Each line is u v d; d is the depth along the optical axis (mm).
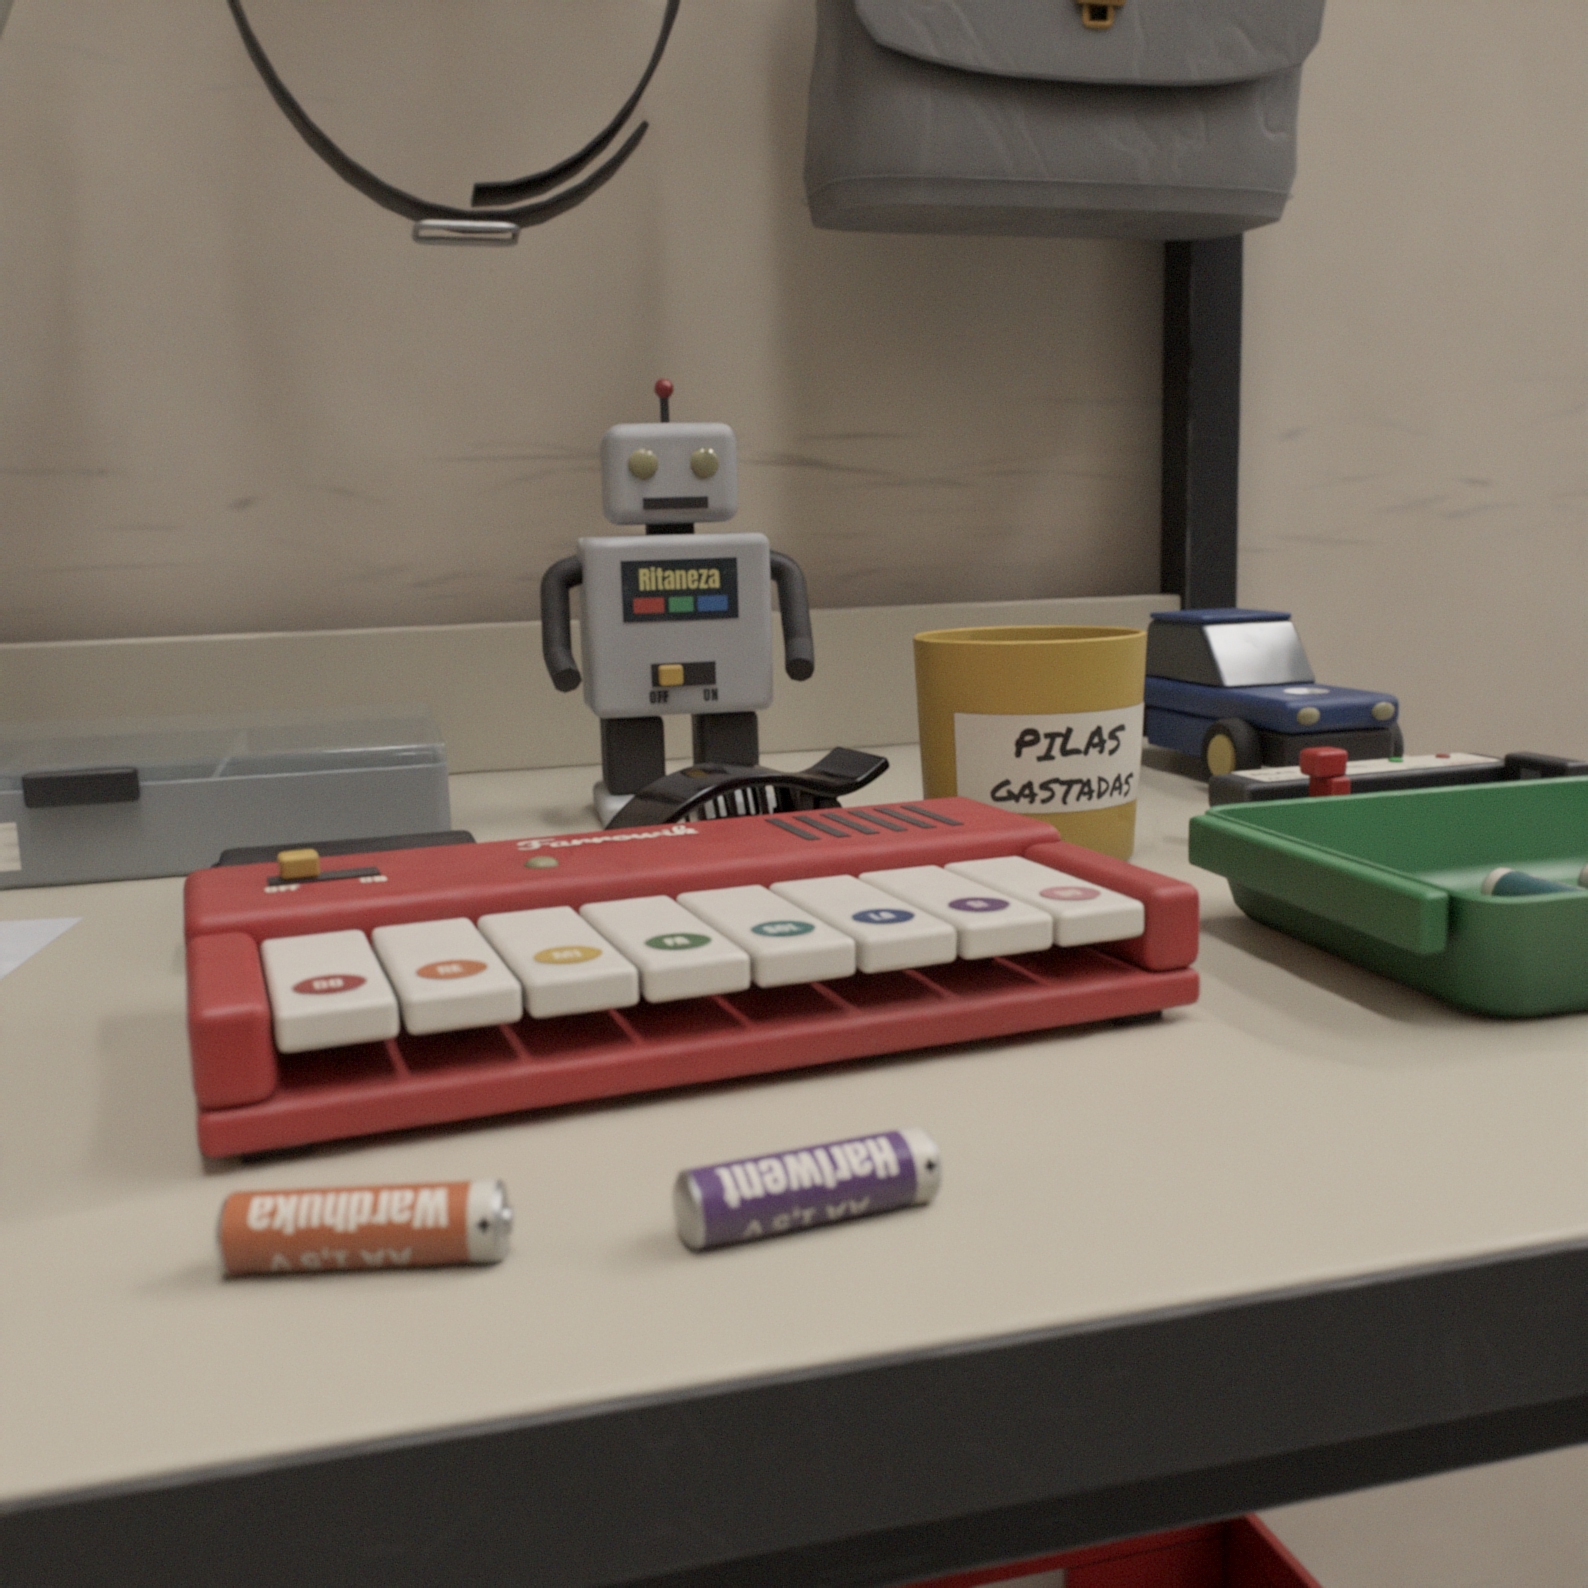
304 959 360
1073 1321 257
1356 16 961
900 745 920
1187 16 773
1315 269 981
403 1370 245
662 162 871
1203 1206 294
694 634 679
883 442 928
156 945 509
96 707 805
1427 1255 274
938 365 929
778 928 374
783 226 893
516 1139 337
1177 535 951
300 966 354
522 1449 232
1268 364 983
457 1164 324
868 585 939
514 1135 339
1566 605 1067
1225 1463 299
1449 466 1027
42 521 819
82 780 589
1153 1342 257
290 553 853
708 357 894
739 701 688
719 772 582
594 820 708
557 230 862
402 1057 349
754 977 360
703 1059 354
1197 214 810
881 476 931
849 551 933
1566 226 1021
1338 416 1001
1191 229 859
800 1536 246
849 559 934
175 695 814
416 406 858
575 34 849
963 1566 288
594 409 882
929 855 442
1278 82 808
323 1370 245
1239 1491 301
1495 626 1055
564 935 375
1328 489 1007
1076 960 410
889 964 368
